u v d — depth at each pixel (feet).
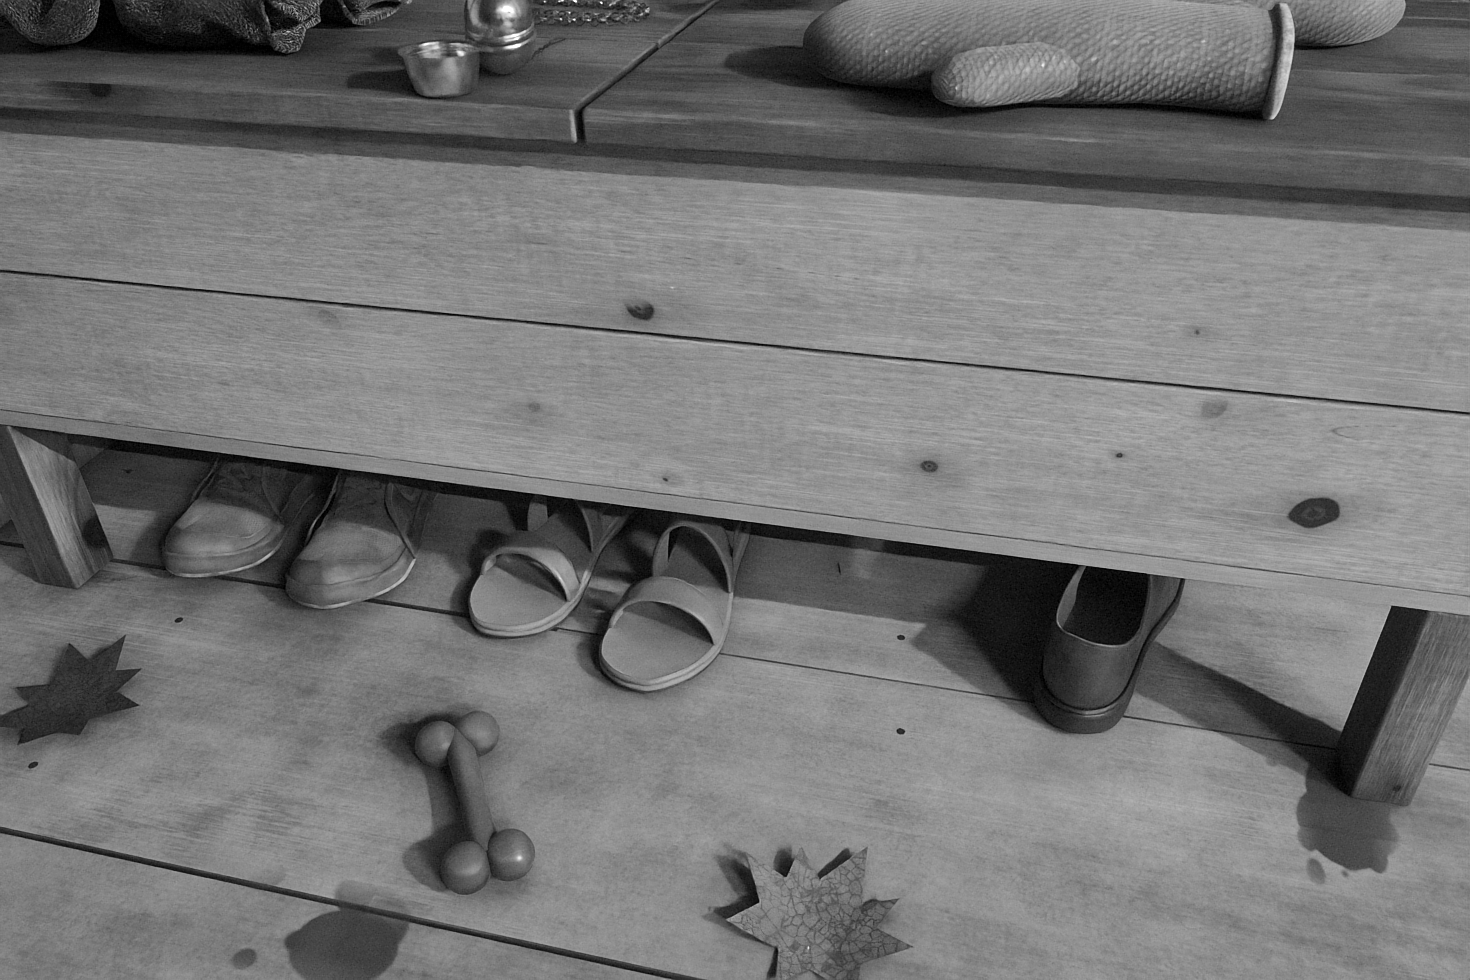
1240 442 2.190
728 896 2.407
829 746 2.757
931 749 2.745
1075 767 2.691
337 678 2.980
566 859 2.491
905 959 2.278
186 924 2.367
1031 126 1.947
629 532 3.504
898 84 2.099
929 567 3.337
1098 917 2.352
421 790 2.660
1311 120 1.954
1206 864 2.457
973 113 2.017
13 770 2.729
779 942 2.304
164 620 3.186
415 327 2.506
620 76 2.303
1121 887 2.412
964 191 2.054
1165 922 2.340
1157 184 1.968
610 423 2.522
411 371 2.575
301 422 2.738
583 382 2.479
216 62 2.412
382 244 2.410
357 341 2.566
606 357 2.430
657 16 2.740
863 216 2.124
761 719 2.836
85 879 2.464
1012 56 1.922
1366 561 2.264
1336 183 1.839
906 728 2.803
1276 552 2.301
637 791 2.648
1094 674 2.671
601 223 2.261
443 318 2.477
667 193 2.193
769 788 2.651
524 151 2.216
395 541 3.295
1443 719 2.423
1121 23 1.955
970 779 2.665
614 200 2.227
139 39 2.608
